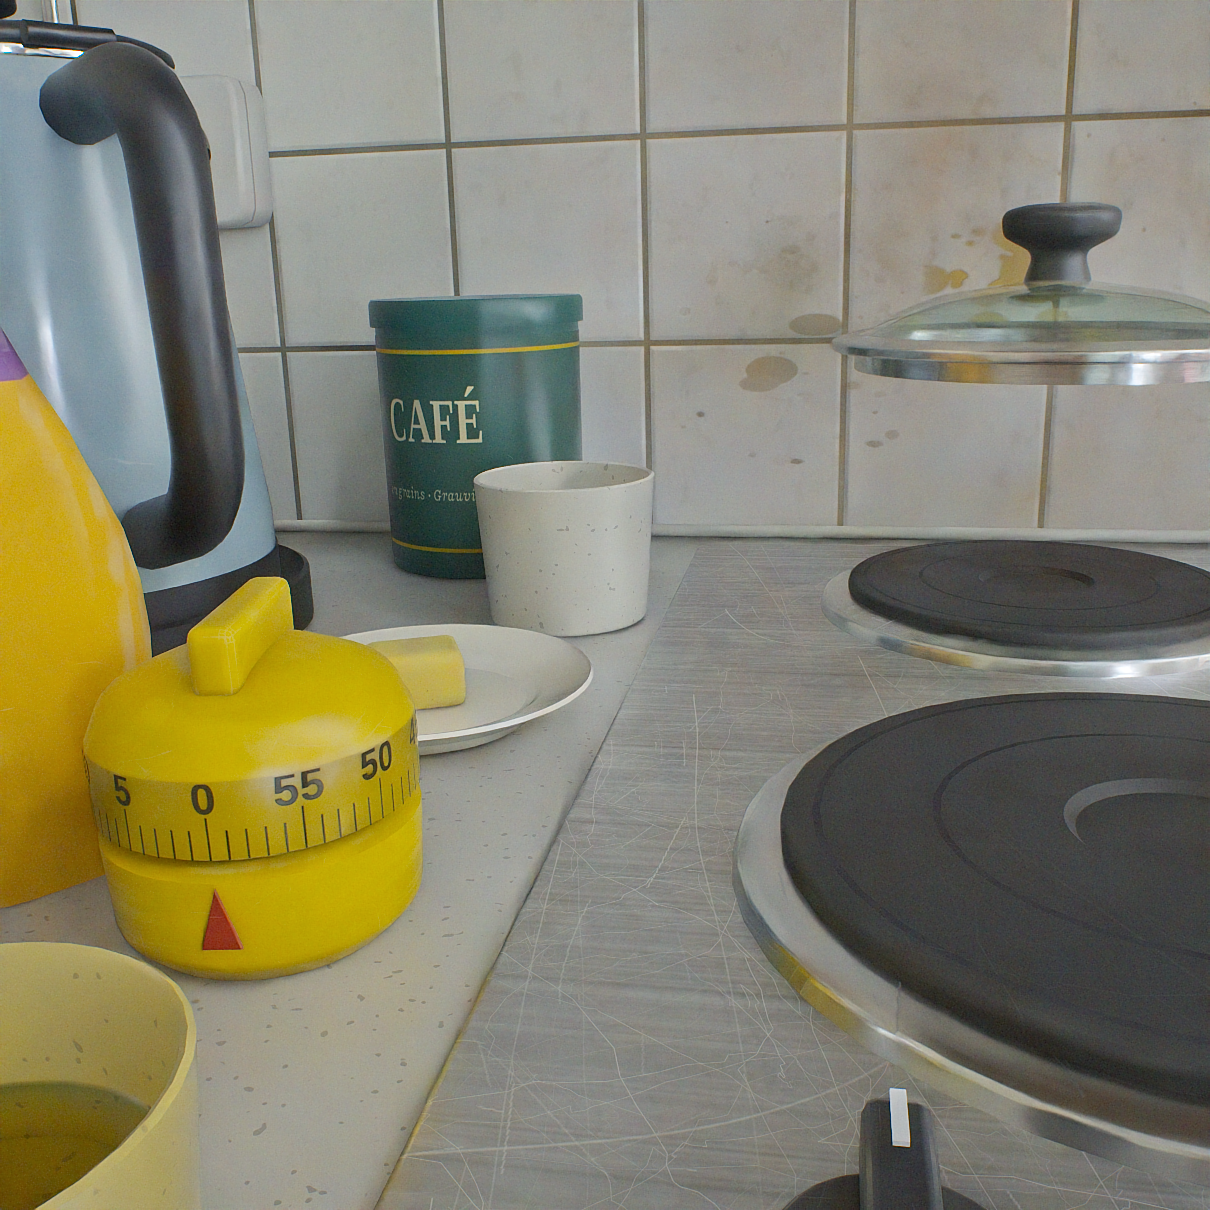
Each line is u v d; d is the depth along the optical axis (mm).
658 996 227
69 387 396
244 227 634
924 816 271
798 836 263
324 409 658
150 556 401
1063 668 395
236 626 233
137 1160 137
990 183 568
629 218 602
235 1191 186
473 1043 215
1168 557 547
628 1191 179
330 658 248
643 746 347
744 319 605
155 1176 141
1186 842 261
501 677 403
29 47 378
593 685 411
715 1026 218
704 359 614
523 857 291
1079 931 223
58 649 270
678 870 275
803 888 247
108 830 235
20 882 273
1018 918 228
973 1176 180
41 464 260
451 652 373
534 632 421
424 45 596
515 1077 205
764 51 570
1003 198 569
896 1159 141
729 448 624
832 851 256
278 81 614
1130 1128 181
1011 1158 183
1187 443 584
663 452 631
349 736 235
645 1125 193
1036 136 559
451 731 345
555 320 538
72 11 622
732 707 376
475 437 536
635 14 575
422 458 545
